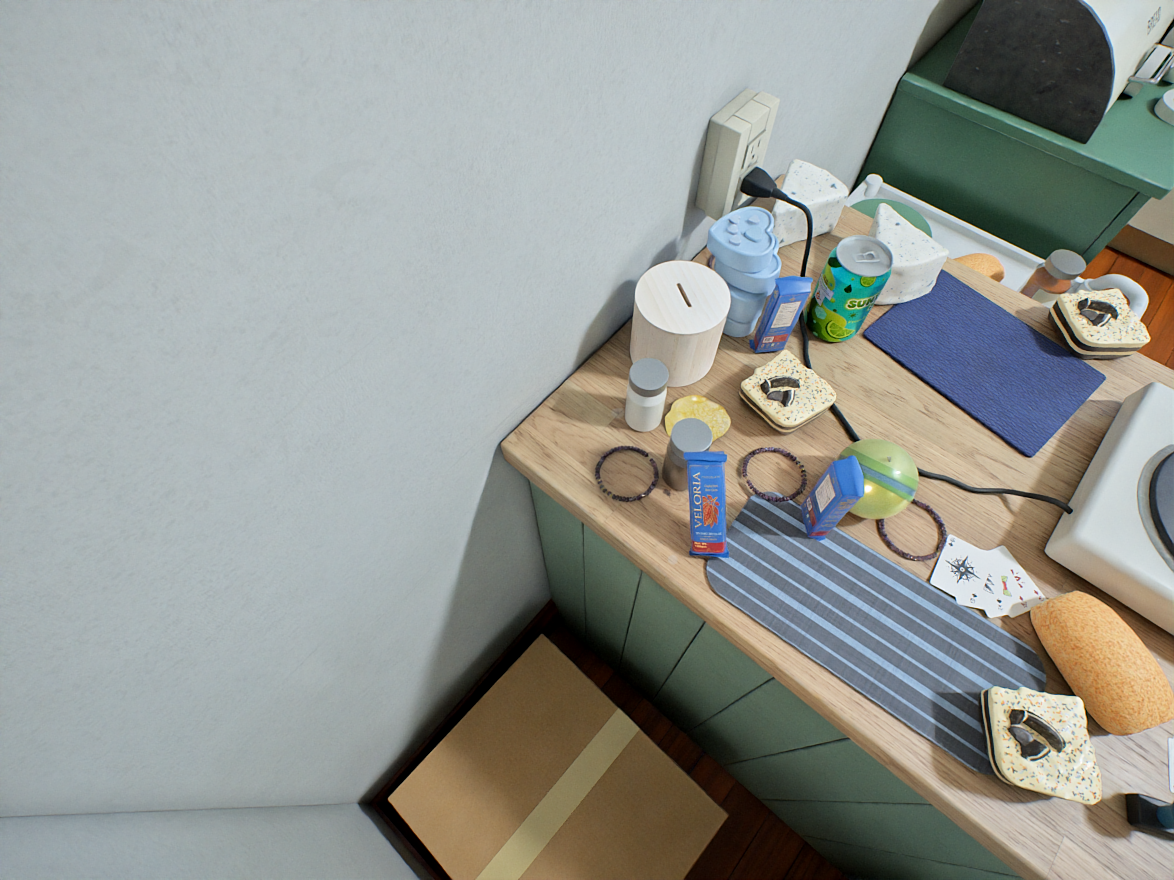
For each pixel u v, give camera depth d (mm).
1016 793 539
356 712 862
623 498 668
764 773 1110
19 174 245
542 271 577
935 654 590
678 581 630
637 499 670
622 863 994
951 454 695
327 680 730
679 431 615
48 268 271
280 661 621
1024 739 514
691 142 655
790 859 1278
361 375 468
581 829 1017
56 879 440
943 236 1181
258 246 342
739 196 735
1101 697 542
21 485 317
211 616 496
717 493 593
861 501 614
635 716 1409
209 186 303
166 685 503
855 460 561
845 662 588
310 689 709
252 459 431
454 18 354
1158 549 581
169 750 560
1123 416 676
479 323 547
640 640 1051
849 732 583
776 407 680
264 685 624
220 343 359
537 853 1002
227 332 358
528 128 452
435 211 429
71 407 314
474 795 1042
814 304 743
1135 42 974
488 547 886
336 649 701
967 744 554
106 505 363
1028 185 1097
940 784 543
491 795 1041
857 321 732
